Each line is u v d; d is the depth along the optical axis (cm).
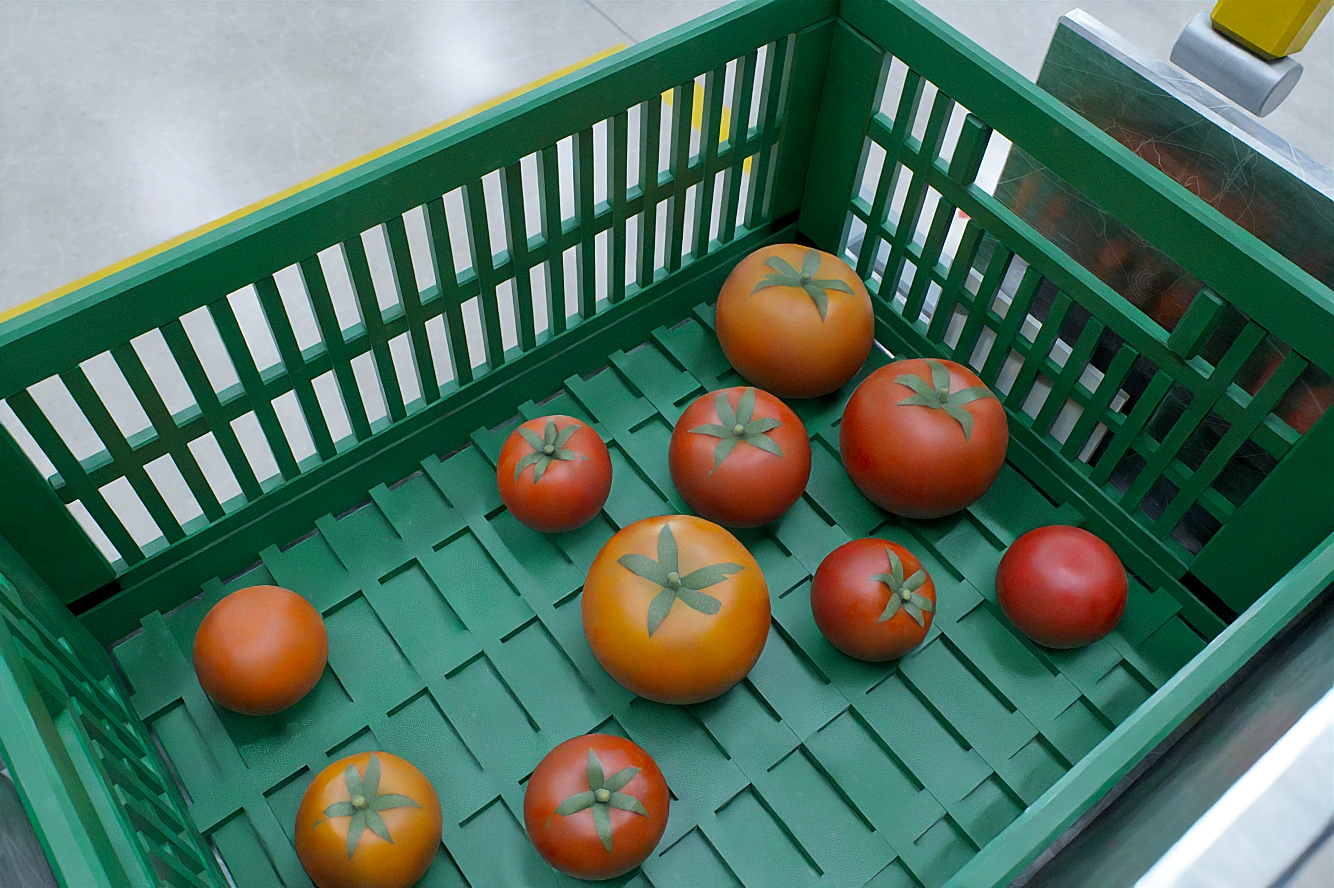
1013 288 51.3
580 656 46.3
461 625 47.5
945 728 45.7
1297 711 17.8
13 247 167.5
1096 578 44.1
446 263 43.5
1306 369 41.0
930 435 45.7
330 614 47.5
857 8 46.7
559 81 41.1
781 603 48.0
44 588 40.3
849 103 50.1
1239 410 41.3
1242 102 39.8
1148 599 48.8
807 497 51.5
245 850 42.0
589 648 47.1
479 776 43.3
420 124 186.7
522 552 49.7
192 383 39.4
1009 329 49.1
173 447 41.0
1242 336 39.4
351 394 45.3
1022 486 52.7
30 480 37.7
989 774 44.1
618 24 204.4
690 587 41.8
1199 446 47.0
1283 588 30.0
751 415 47.3
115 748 36.4
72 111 185.4
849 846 42.9
